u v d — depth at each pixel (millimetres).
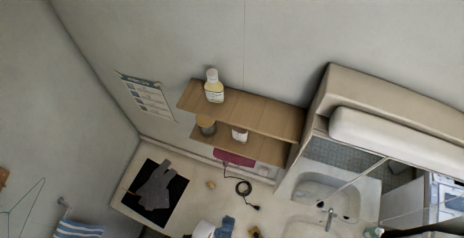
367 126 414
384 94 444
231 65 631
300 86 603
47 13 634
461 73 348
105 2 559
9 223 636
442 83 394
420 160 400
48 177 836
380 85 456
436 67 373
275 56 545
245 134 796
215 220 1299
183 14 525
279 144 856
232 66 633
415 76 419
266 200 1349
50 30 675
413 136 399
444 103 432
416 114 416
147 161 1492
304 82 584
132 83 922
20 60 591
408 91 447
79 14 636
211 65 660
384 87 453
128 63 803
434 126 400
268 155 836
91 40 749
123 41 695
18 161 669
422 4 292
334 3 373
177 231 1269
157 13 546
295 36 473
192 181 1421
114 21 621
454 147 380
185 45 621
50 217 871
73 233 949
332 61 491
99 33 696
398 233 1580
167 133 1308
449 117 410
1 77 535
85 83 942
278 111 669
